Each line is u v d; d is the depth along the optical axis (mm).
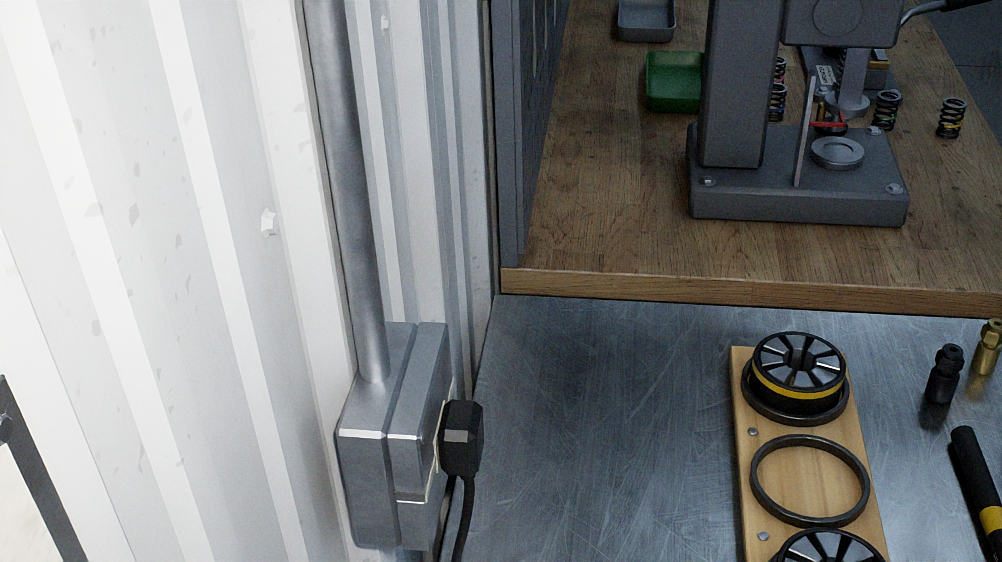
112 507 311
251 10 448
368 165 687
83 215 317
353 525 611
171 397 381
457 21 999
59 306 312
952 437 942
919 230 1239
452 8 979
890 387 1016
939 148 1399
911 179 1335
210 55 400
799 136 1207
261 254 490
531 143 1208
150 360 362
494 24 1016
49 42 286
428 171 810
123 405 357
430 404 585
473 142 1088
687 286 1185
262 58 463
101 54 329
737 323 1106
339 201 515
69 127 301
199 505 412
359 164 505
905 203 1216
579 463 948
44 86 290
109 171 326
